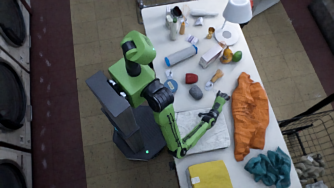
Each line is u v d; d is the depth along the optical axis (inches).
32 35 109.32
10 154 72.00
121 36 110.19
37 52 106.20
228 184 51.99
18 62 92.19
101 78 42.74
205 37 70.98
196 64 67.66
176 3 75.30
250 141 59.37
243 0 58.32
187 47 67.38
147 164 90.31
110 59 105.79
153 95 42.01
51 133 93.51
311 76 105.40
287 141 94.71
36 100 98.19
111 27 111.84
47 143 92.10
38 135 93.10
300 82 104.19
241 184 56.54
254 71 67.36
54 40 108.62
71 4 116.15
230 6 58.56
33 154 90.49
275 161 58.17
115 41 109.16
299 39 112.28
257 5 106.61
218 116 60.25
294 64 107.34
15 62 85.91
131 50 34.45
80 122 95.38
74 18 113.21
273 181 55.18
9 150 74.25
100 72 43.16
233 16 59.10
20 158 80.02
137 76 42.17
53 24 111.73
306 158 73.47
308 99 101.41
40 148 91.35
